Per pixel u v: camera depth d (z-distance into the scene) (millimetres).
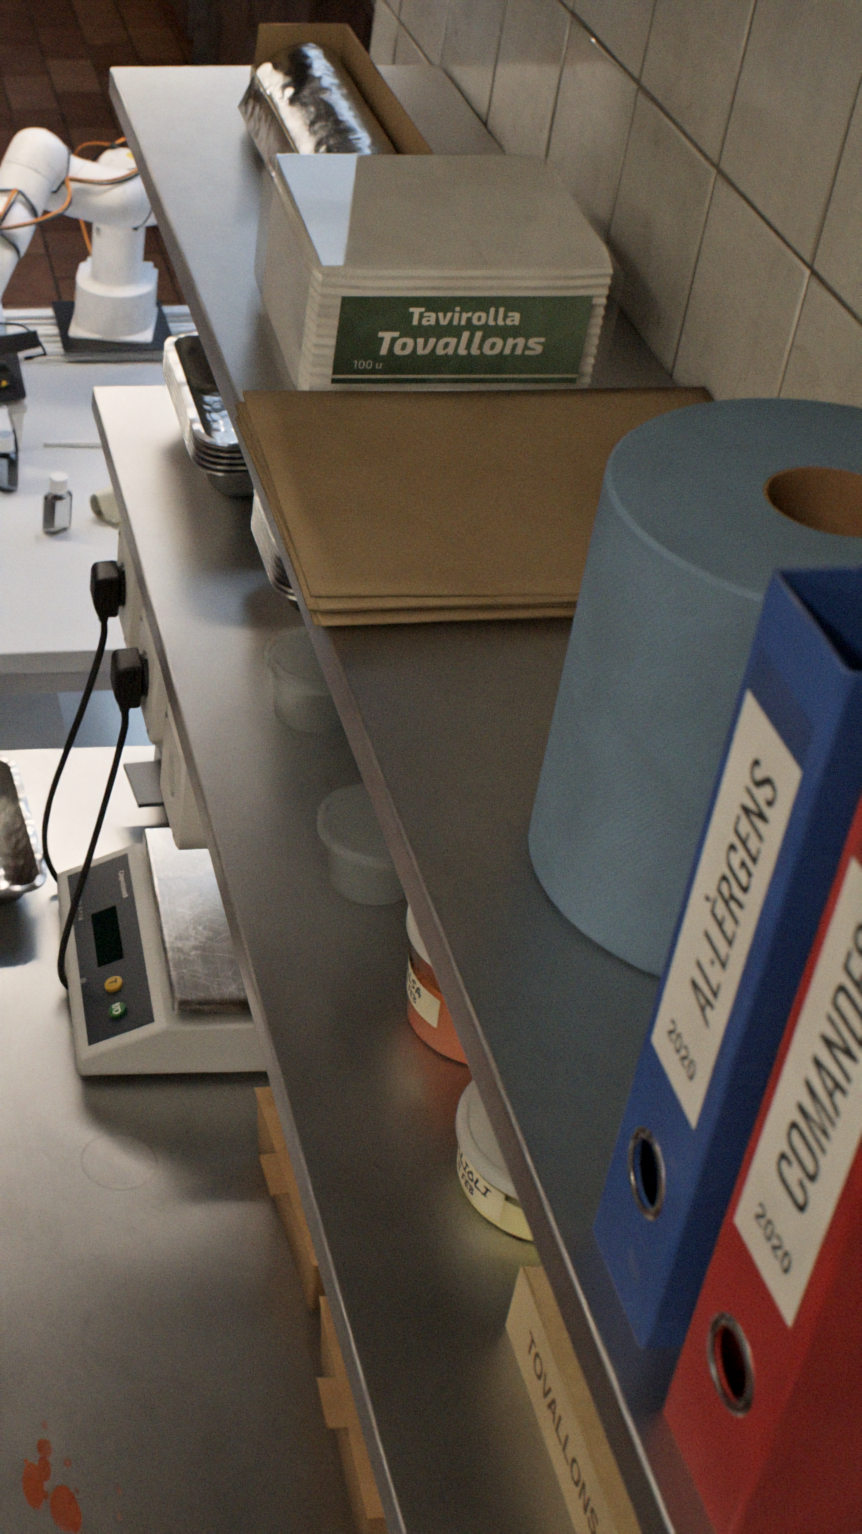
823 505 948
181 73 1908
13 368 3030
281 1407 1671
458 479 1297
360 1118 1325
